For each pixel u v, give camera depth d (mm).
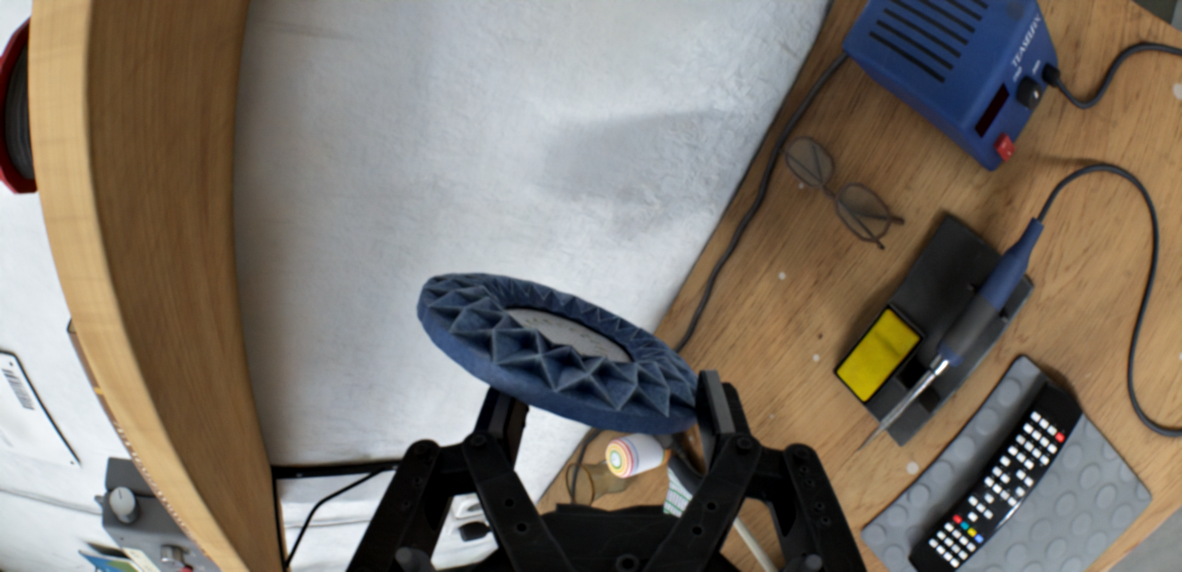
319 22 213
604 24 294
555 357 163
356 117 258
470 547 830
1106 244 154
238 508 196
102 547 341
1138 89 112
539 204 367
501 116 305
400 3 229
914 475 272
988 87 189
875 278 329
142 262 93
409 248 335
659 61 332
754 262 438
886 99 320
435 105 279
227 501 172
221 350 211
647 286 504
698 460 475
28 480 208
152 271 102
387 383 413
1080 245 176
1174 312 89
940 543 219
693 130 393
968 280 251
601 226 414
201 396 156
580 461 663
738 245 457
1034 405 186
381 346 381
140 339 90
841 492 326
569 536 103
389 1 225
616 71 322
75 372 223
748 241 446
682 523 99
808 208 388
